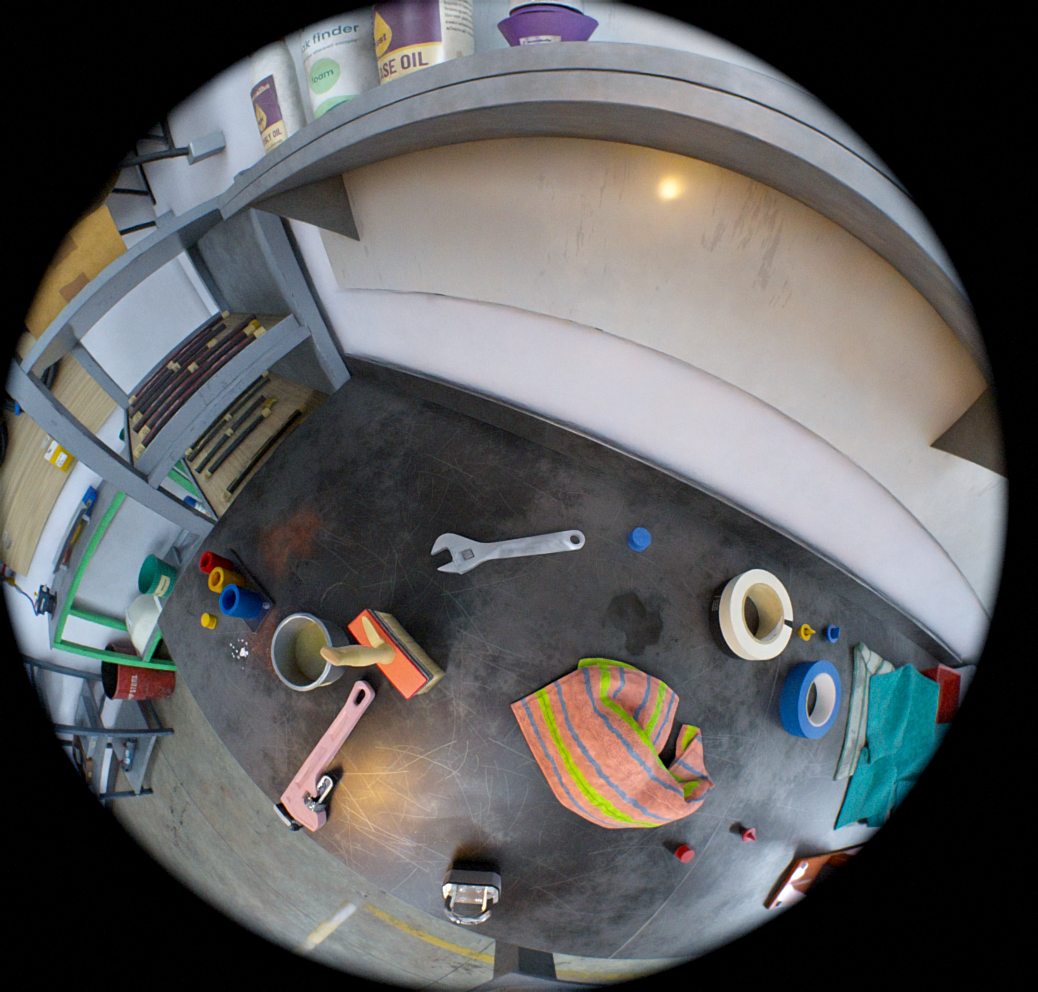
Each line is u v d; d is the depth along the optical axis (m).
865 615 0.263
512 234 0.215
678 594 0.335
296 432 0.506
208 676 0.267
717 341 0.201
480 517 0.402
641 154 0.110
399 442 0.477
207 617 0.301
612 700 0.256
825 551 0.289
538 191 0.169
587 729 0.223
